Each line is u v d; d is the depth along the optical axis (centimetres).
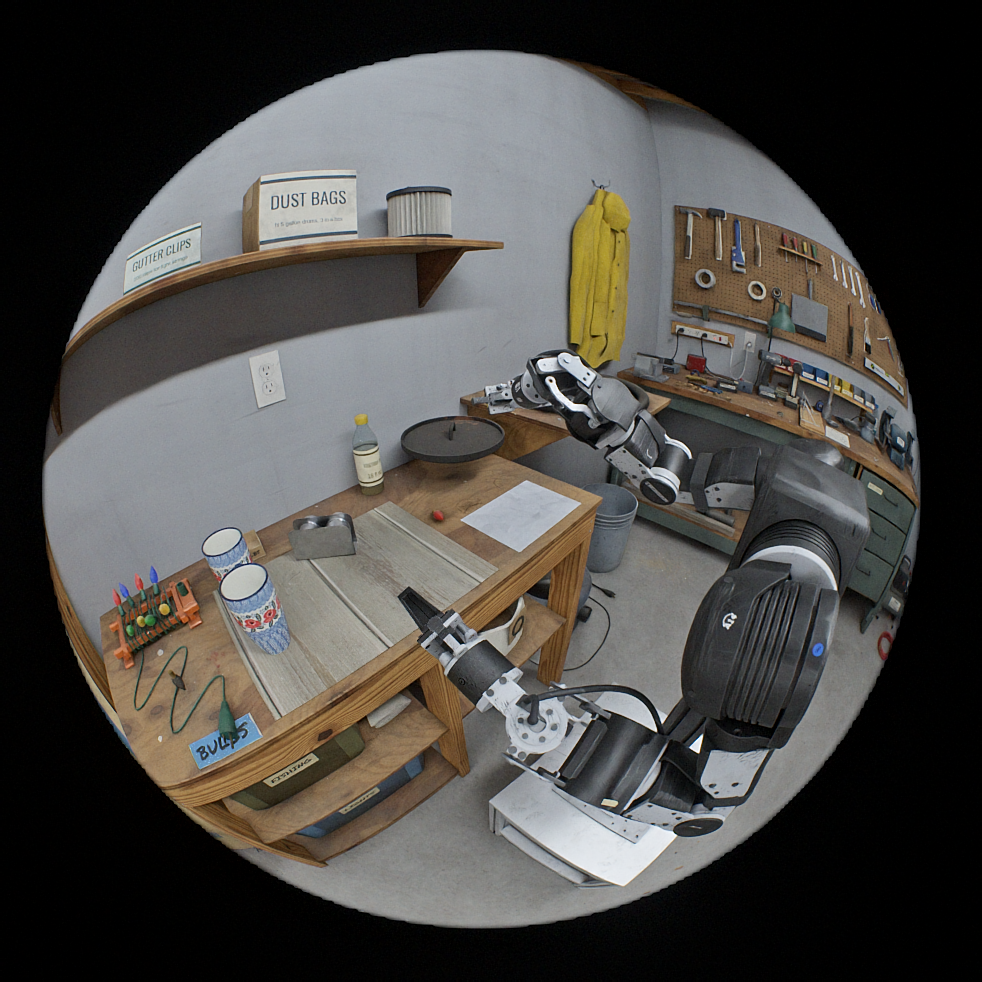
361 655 55.5
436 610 36.2
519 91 79.2
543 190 109.3
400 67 48.2
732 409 153.3
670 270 195.9
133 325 45.8
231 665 51.0
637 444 48.7
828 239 100.1
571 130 104.3
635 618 164.1
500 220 102.6
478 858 78.1
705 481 46.4
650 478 50.7
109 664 41.8
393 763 74.4
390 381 98.5
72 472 42.1
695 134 124.7
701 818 20.8
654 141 149.8
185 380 59.9
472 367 118.3
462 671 33.8
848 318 119.3
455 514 89.0
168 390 57.7
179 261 39.1
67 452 39.6
